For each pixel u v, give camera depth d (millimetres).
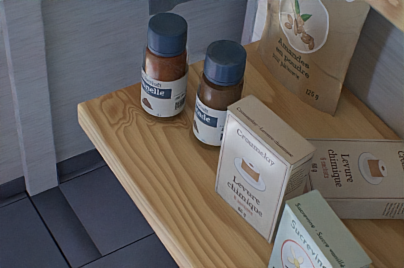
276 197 563
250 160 569
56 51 2100
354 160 643
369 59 712
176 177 646
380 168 639
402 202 617
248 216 610
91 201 2422
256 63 764
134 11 2167
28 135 2210
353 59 732
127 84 2369
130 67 2323
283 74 738
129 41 2241
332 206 616
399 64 678
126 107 701
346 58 669
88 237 2321
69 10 2025
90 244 2304
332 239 491
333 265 476
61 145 2389
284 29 707
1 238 2289
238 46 616
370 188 622
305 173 556
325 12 653
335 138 660
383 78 704
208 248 596
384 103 715
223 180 616
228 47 615
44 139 2262
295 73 722
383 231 625
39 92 2115
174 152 666
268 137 545
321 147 650
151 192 632
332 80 694
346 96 741
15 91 2062
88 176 2495
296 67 715
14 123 2200
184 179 645
